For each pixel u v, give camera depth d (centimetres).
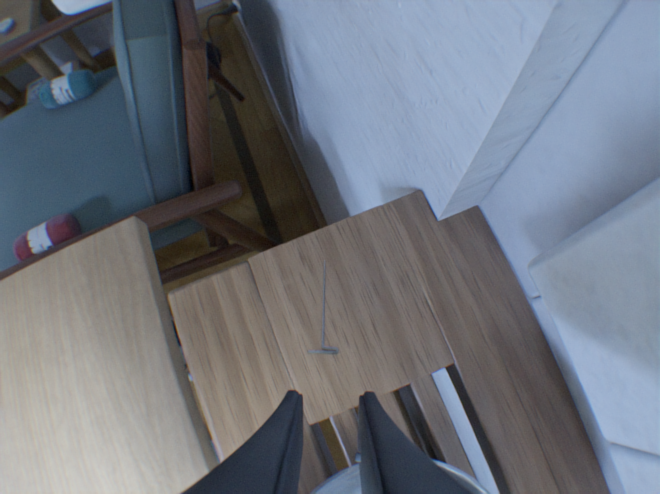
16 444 32.0
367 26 18.4
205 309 19.4
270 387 18.2
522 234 17.1
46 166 79.0
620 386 10.0
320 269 19.8
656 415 8.6
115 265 37.3
